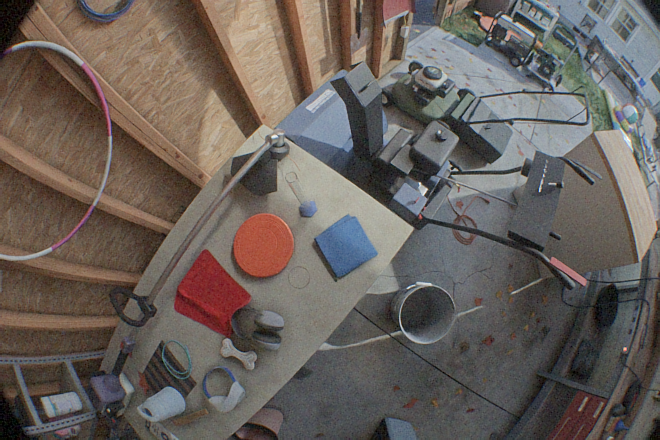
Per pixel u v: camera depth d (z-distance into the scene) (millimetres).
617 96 2006
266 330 696
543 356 1163
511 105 1774
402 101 1635
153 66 517
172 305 727
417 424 1142
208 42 632
